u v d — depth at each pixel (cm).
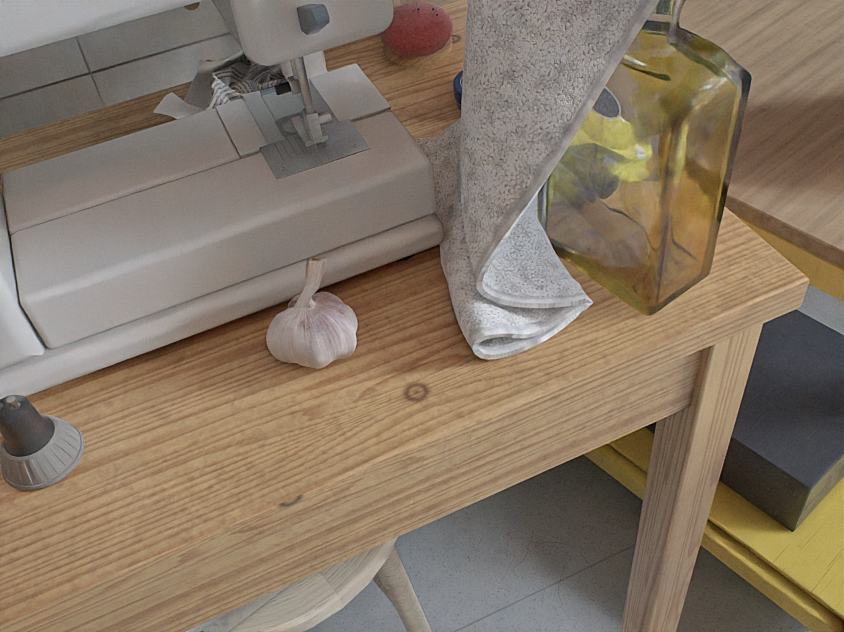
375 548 77.8
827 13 96.1
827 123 81.8
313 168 57.2
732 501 110.9
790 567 104.0
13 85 165.2
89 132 77.5
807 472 101.4
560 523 127.8
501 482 60.4
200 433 52.2
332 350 52.6
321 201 55.0
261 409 53.0
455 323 56.6
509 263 56.1
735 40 93.9
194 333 56.5
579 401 54.3
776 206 74.2
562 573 122.2
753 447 104.5
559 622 117.3
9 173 60.2
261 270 56.5
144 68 173.6
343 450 50.3
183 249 53.0
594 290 57.5
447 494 58.4
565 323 54.3
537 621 117.7
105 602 47.3
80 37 164.6
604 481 132.1
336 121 61.4
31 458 49.4
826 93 85.3
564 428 59.2
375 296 59.1
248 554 53.2
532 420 53.4
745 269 57.6
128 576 46.7
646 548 83.8
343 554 57.9
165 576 48.1
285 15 47.0
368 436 50.8
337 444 50.6
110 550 47.1
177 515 48.2
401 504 56.8
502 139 47.8
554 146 46.9
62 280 51.6
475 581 122.6
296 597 75.2
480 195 50.2
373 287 59.8
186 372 55.8
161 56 173.5
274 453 50.6
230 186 56.7
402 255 59.6
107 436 52.7
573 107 46.1
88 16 42.8
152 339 55.2
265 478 49.4
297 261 57.4
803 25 94.8
